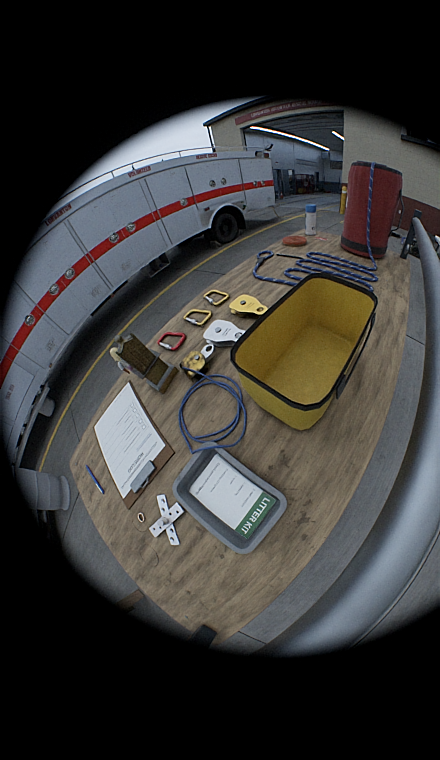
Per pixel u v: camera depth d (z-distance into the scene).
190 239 3.631
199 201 1.891
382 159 2.072
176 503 0.265
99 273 1.347
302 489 0.281
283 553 0.221
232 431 0.345
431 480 0.065
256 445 0.329
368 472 0.970
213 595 0.166
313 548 0.221
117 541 0.205
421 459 0.077
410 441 0.097
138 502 0.268
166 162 0.988
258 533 0.221
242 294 0.567
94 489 0.269
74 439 1.189
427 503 0.058
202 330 0.497
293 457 0.312
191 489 0.280
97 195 0.657
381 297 0.516
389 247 2.666
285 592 0.598
